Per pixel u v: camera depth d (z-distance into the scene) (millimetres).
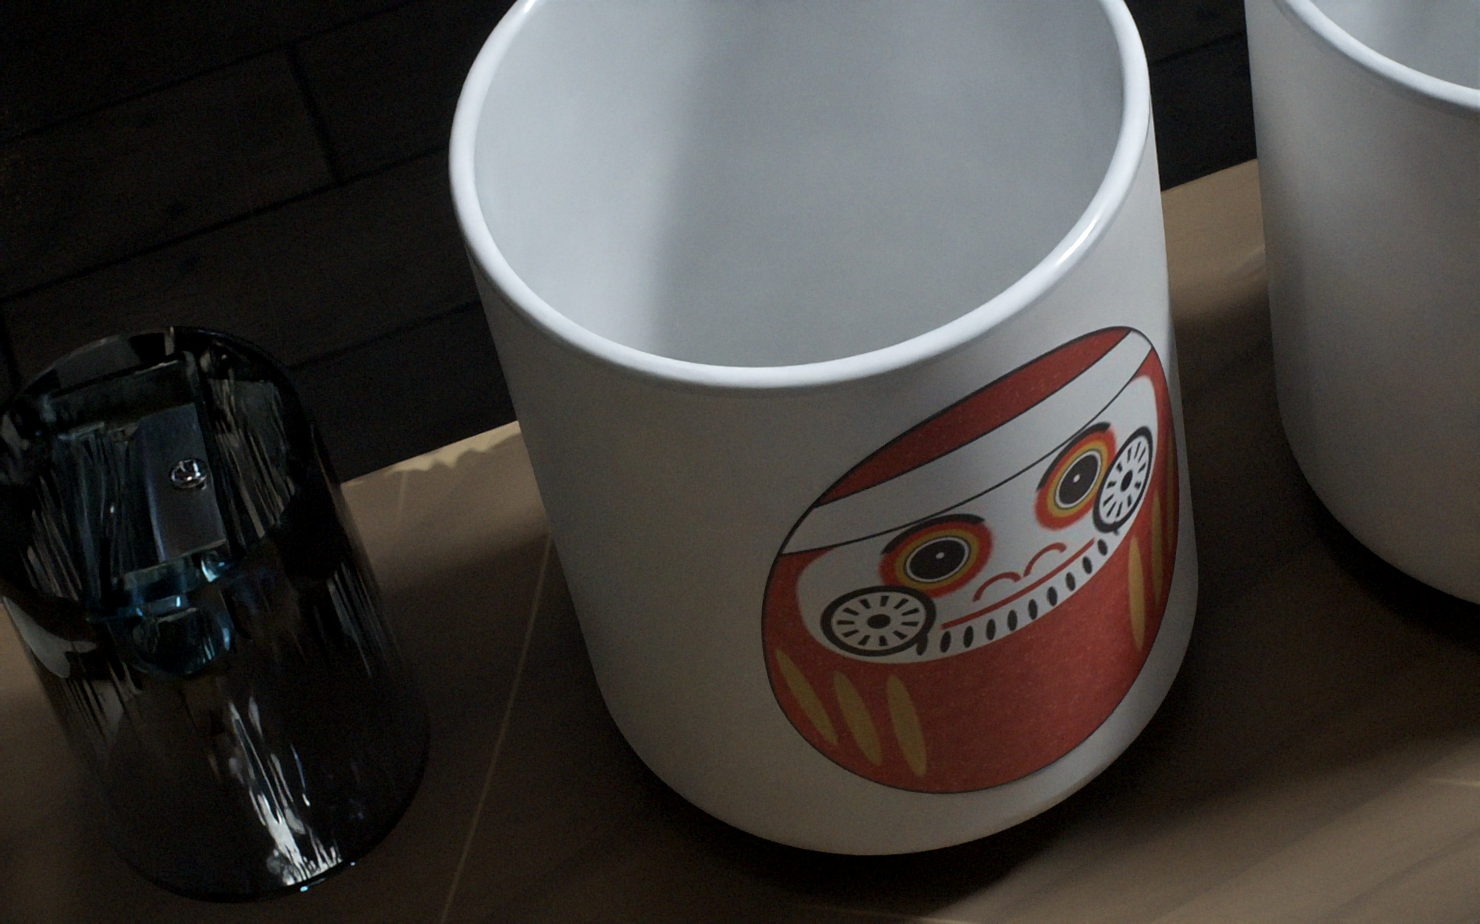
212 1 1724
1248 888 489
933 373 422
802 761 472
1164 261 455
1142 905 490
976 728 468
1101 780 502
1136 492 461
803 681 459
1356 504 497
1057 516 449
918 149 495
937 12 475
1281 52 449
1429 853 488
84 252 1644
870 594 446
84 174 1672
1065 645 465
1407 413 474
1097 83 459
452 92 1670
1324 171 455
